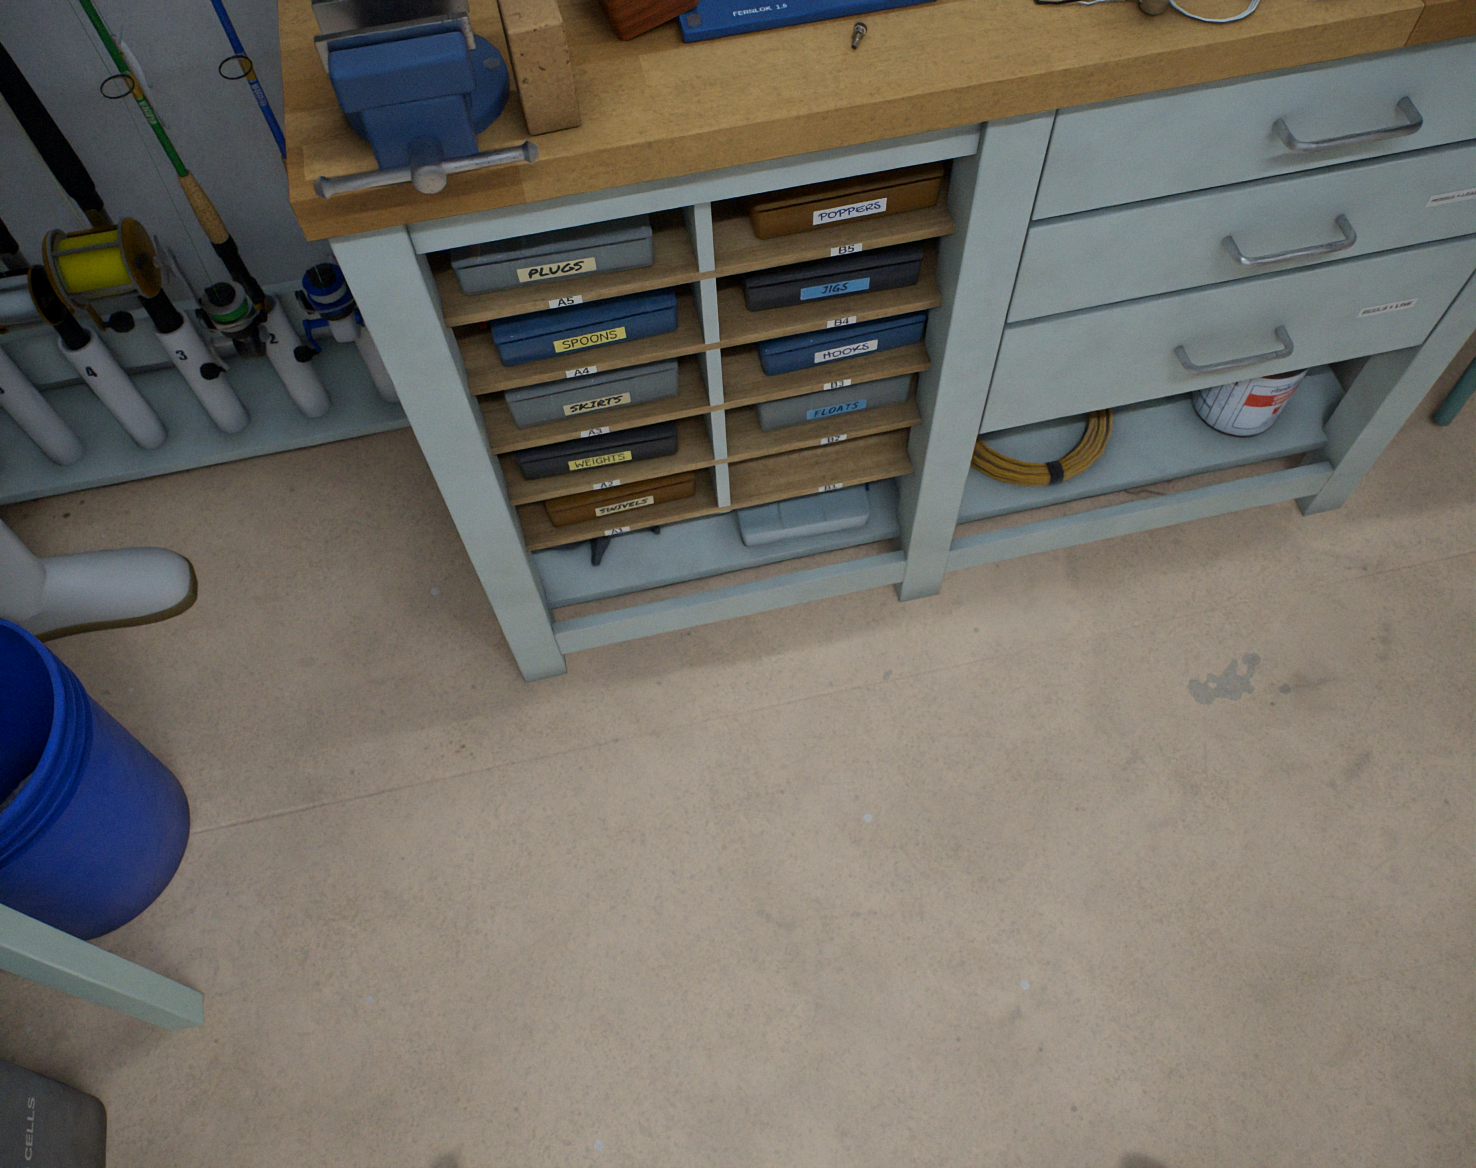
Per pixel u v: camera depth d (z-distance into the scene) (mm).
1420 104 1090
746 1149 1393
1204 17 960
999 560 1687
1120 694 1655
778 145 937
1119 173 1080
